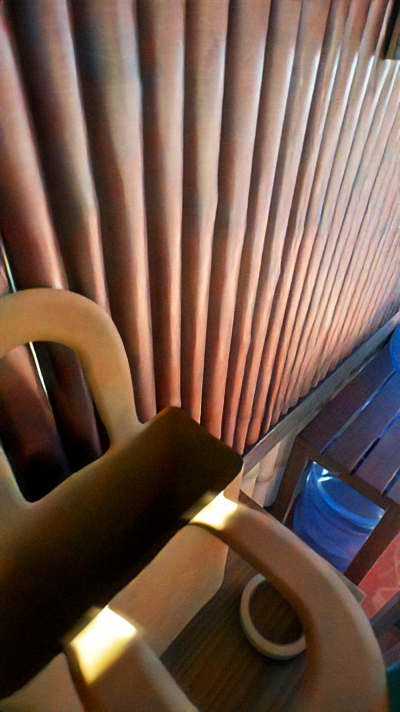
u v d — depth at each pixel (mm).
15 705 266
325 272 662
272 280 539
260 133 395
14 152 236
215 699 481
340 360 1013
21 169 243
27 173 246
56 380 353
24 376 319
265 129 393
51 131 248
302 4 359
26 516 350
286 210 484
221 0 286
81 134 258
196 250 402
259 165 415
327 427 997
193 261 410
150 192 335
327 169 503
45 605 451
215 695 484
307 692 213
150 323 409
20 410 333
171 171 327
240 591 571
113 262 337
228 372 608
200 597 520
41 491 408
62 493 373
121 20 242
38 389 341
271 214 480
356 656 228
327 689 214
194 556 420
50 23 217
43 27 216
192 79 309
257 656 514
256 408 750
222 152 376
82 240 296
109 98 260
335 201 563
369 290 909
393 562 1296
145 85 286
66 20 222
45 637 497
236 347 571
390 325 1211
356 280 801
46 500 361
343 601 257
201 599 526
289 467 1072
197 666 505
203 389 581
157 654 490
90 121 271
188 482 512
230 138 366
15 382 316
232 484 379
